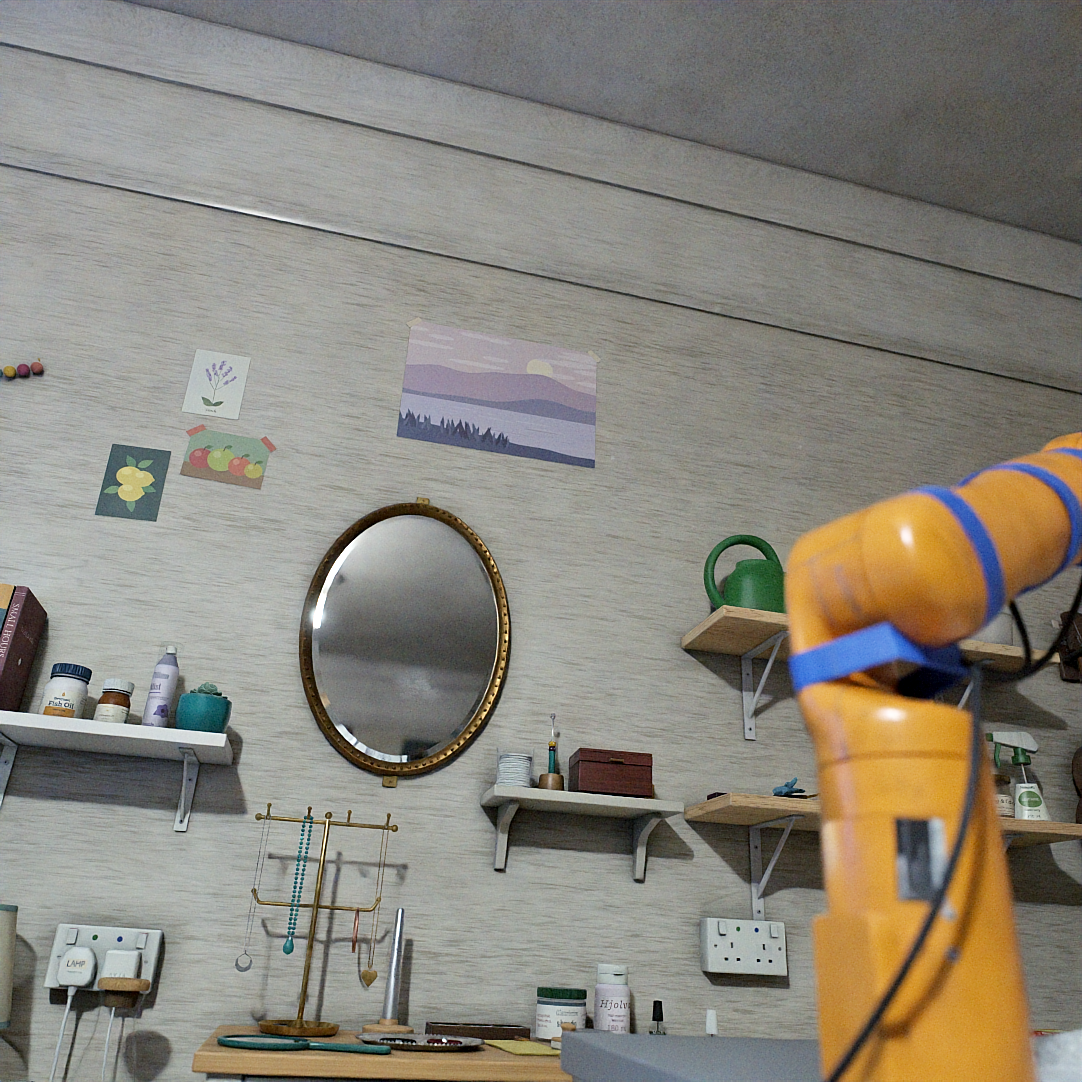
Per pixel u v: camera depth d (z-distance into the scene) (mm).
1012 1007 408
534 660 1673
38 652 1464
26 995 1271
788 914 1595
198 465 1664
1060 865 1770
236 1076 1000
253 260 1882
